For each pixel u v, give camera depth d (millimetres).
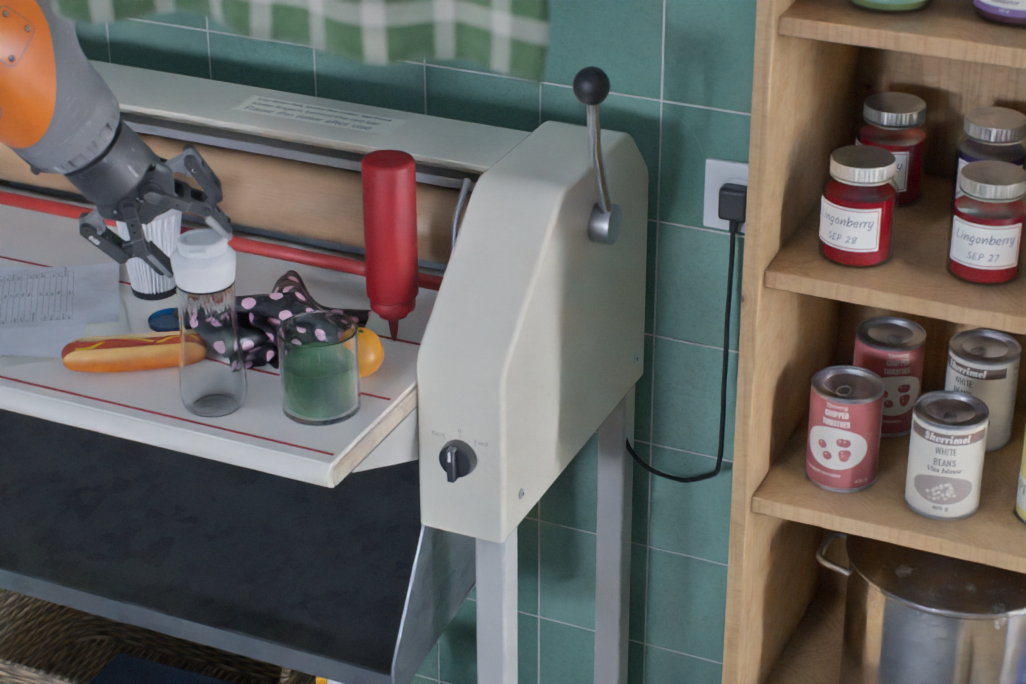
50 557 2488
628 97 2414
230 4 1020
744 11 2310
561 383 2269
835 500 2182
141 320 2298
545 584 2768
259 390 2156
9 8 1815
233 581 2434
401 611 2375
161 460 2639
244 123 2368
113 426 2114
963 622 2191
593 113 2156
